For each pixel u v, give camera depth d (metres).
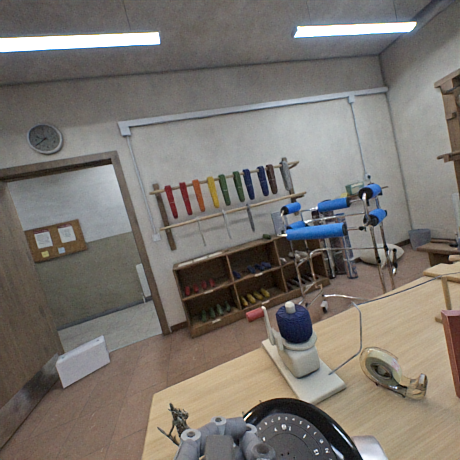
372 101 2.920
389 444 0.299
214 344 1.862
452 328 0.313
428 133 2.638
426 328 0.491
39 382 1.729
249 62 2.427
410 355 0.432
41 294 2.077
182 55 2.082
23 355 1.655
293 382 0.424
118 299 3.478
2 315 1.575
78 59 1.836
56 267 3.255
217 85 2.380
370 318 0.577
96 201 3.379
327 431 0.184
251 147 2.491
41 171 1.986
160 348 2.023
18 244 1.909
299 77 2.635
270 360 0.518
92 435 1.266
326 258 2.558
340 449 0.169
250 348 1.684
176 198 2.286
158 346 2.068
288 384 0.438
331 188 2.774
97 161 2.093
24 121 1.941
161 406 0.465
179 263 2.252
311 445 0.177
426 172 2.768
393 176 3.031
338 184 2.800
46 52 1.702
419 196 2.923
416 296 0.622
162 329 2.256
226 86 2.406
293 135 2.625
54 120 1.998
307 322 0.435
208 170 2.368
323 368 0.439
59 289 3.269
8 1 1.319
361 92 2.824
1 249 1.721
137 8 1.551
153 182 2.225
